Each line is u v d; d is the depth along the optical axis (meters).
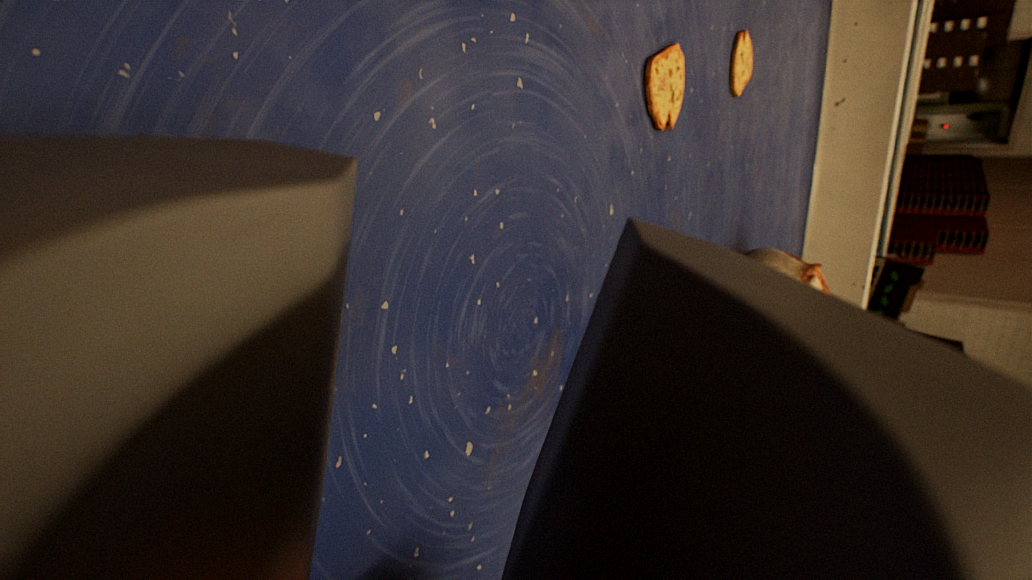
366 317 0.190
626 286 0.056
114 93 0.121
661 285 0.050
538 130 0.261
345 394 0.187
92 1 0.116
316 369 0.056
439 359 0.225
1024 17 18.320
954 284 11.745
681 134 0.423
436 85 0.201
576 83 0.283
